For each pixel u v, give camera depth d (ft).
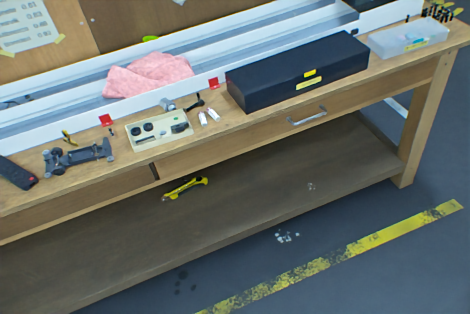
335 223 5.543
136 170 3.611
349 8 4.461
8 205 3.227
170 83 3.835
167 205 5.365
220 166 5.712
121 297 5.167
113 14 4.173
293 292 4.982
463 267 4.989
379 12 4.132
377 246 5.266
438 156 6.111
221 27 4.463
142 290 5.197
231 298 5.011
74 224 5.321
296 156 5.691
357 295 4.885
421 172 5.952
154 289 5.189
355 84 3.797
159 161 3.646
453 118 6.575
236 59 4.168
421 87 4.599
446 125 6.494
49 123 3.805
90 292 4.683
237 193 5.377
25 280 4.871
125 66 4.282
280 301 4.927
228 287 5.105
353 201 5.743
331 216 5.620
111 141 3.582
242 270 5.233
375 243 5.294
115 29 4.282
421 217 5.475
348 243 5.332
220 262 5.337
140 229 5.165
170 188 5.546
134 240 5.068
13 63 4.124
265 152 5.798
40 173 3.417
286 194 5.287
